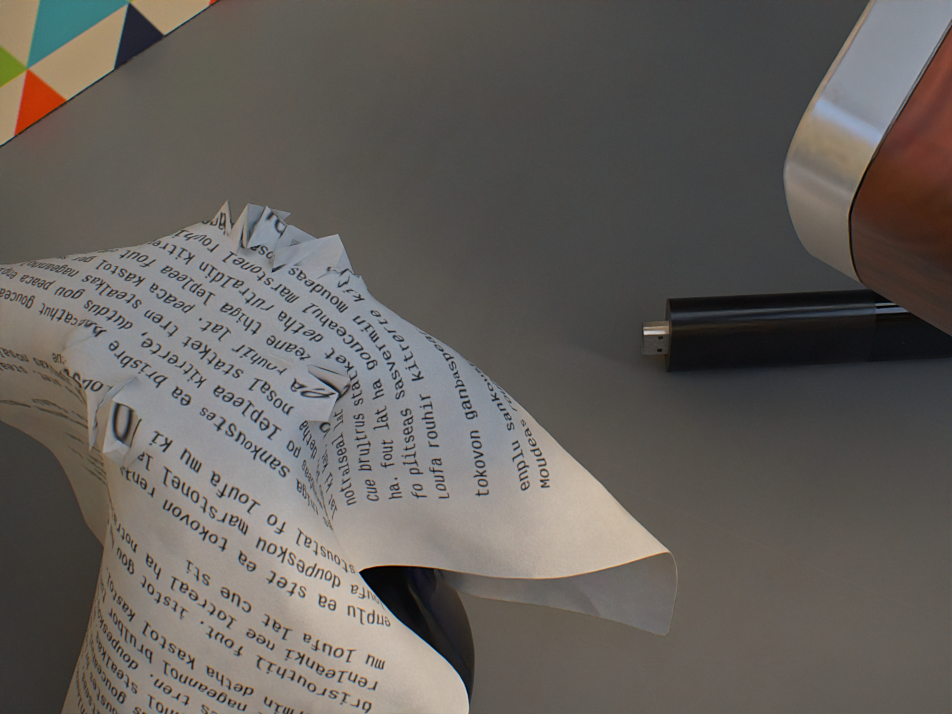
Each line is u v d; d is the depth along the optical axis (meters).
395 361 0.402
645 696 0.521
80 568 0.550
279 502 0.380
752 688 0.523
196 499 0.380
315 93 0.695
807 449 0.581
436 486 0.417
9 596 0.543
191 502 0.380
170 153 0.673
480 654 0.531
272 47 0.713
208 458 0.379
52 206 0.655
